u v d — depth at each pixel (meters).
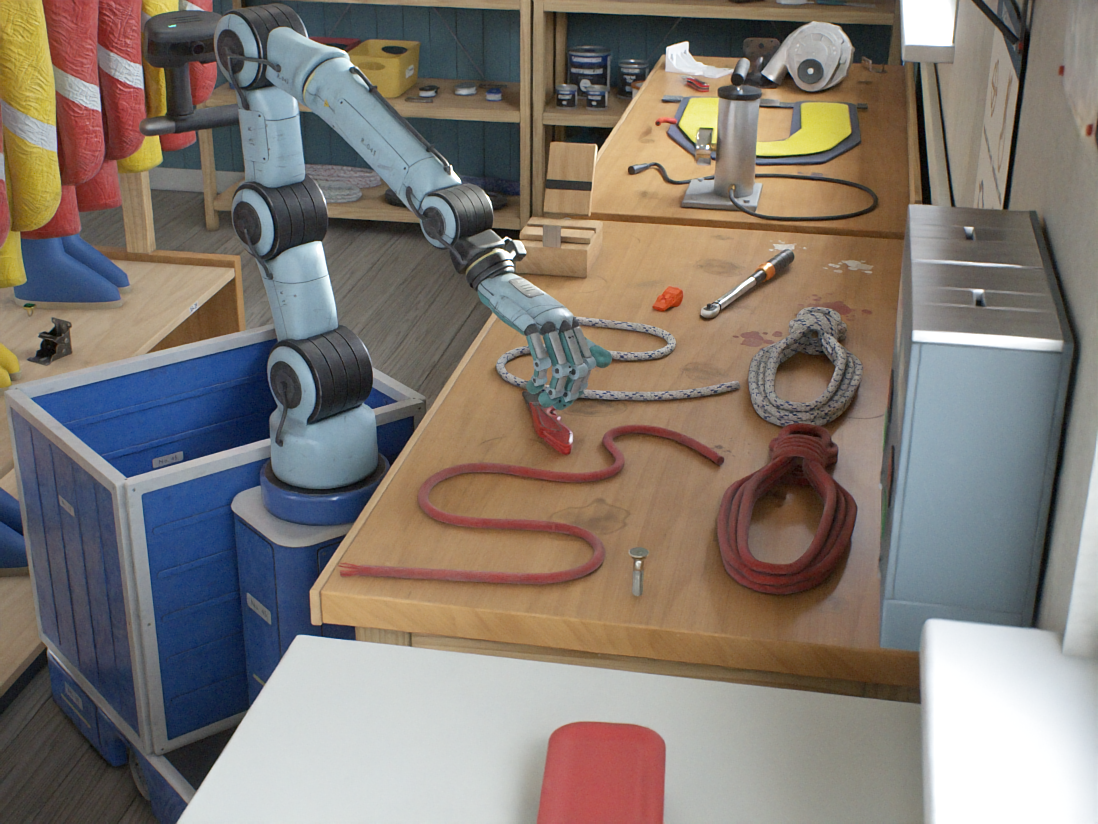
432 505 1.898
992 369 1.034
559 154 2.764
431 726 1.471
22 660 3.046
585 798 1.273
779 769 1.415
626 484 1.953
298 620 2.441
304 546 2.387
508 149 6.007
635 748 1.335
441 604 1.691
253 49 2.223
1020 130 1.511
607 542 1.817
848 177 3.233
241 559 2.511
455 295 5.238
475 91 5.694
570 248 2.639
